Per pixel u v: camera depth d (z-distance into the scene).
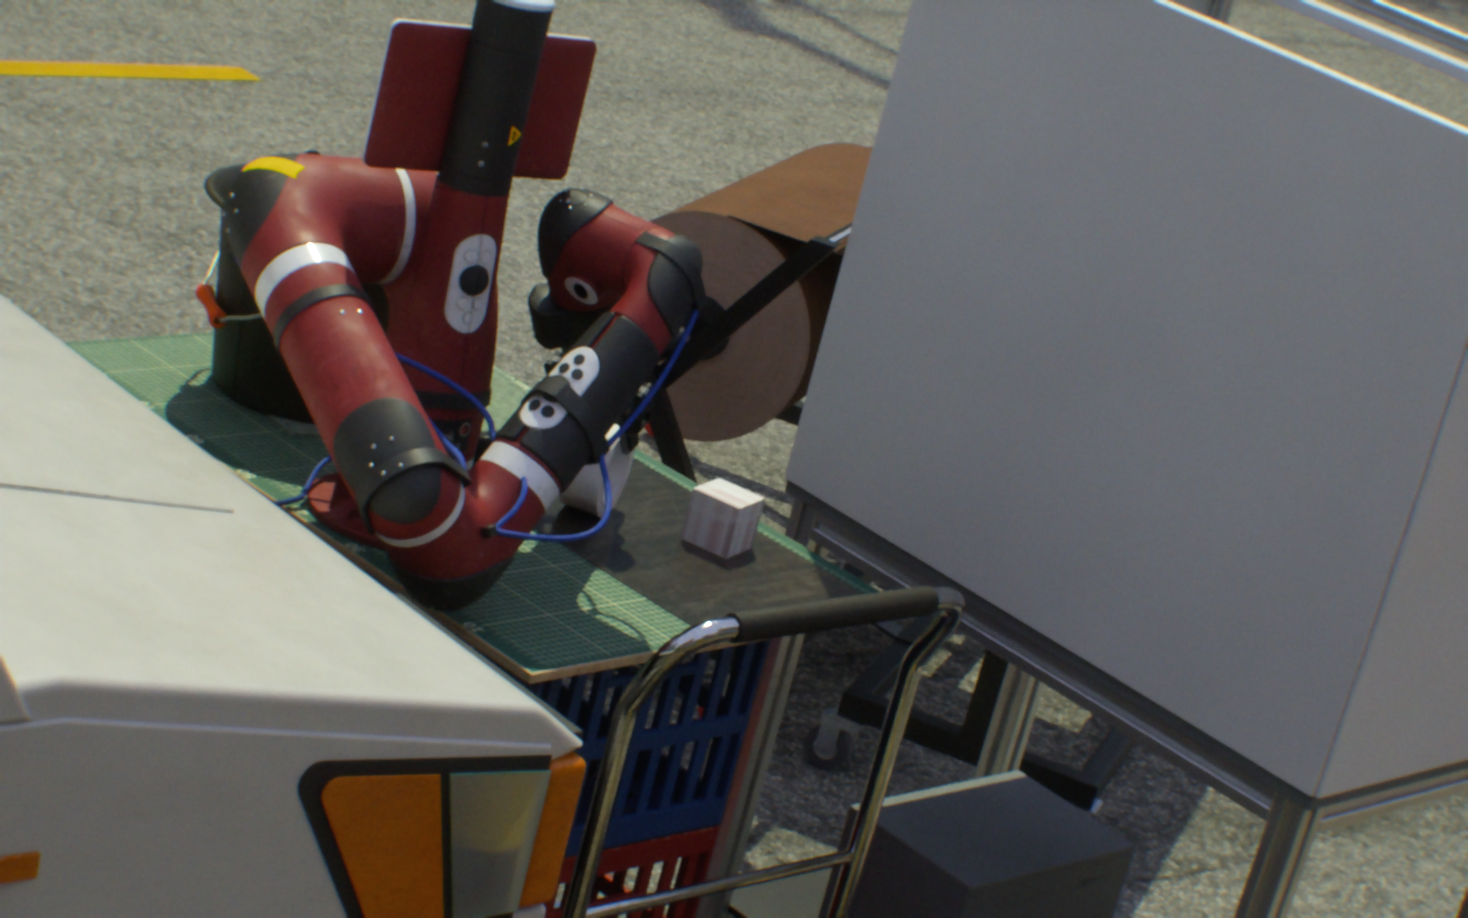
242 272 3.216
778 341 5.055
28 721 2.323
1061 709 5.550
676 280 3.257
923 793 4.012
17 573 2.513
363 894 2.639
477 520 3.091
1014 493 3.548
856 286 3.705
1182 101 3.340
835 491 3.751
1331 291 3.217
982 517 3.585
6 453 2.812
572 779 2.763
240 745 2.478
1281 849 3.325
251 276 3.181
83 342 3.686
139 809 2.432
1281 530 3.283
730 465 6.335
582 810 3.553
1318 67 3.222
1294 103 3.235
